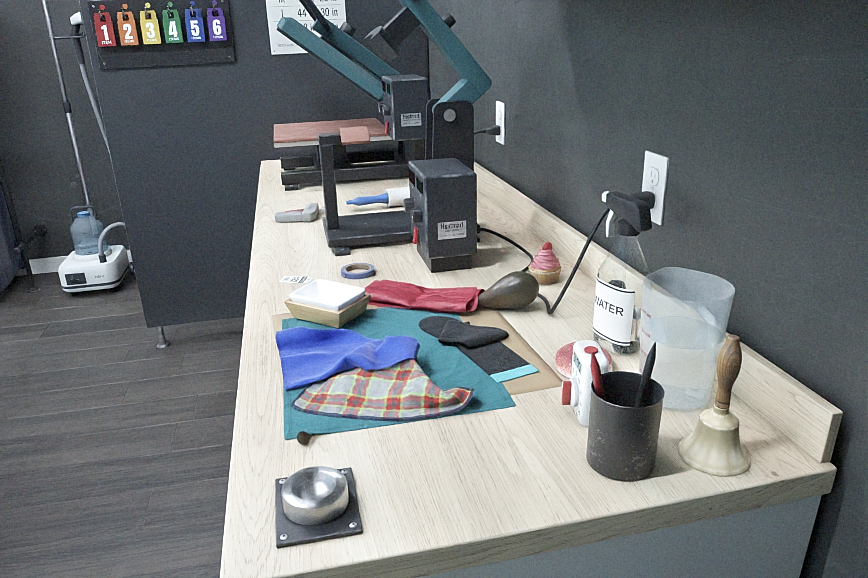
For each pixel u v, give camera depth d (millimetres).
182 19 2413
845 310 742
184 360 2764
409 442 828
